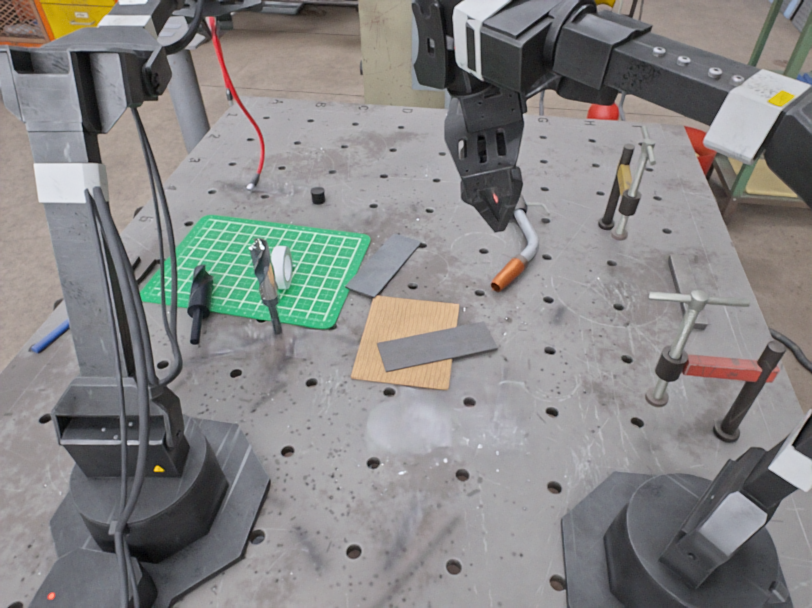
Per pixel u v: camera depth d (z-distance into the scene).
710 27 4.199
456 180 1.068
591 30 0.328
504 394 0.709
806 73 2.256
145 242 0.931
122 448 0.453
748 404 0.617
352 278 0.856
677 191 1.041
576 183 1.061
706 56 0.316
